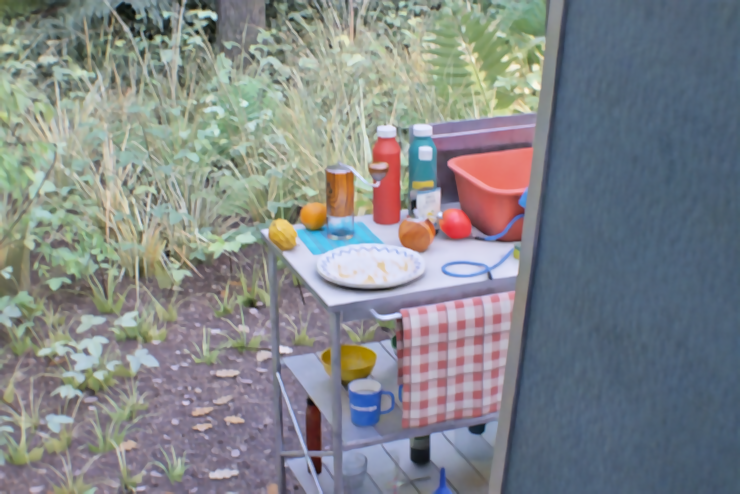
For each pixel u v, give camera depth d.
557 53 0.796
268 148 5.890
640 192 0.723
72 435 3.924
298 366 3.375
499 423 0.891
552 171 0.815
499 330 2.953
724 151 0.650
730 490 0.655
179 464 3.713
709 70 0.658
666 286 0.704
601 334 0.769
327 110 6.695
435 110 6.084
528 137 3.473
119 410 4.022
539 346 0.840
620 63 0.736
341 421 2.974
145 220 5.478
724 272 0.654
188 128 6.333
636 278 0.731
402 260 3.049
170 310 4.709
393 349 3.348
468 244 3.181
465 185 3.268
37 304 4.786
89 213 5.139
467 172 3.371
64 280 4.862
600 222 0.764
